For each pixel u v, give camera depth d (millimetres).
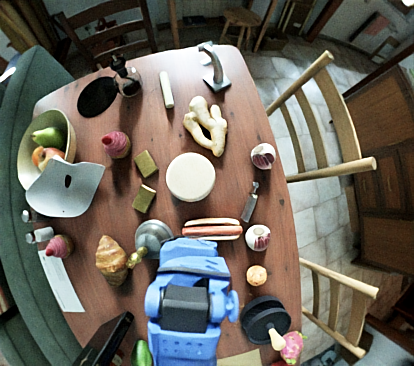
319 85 362
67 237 295
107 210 323
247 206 329
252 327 273
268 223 353
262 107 380
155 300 78
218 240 340
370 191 905
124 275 286
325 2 811
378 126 723
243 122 371
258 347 317
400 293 1224
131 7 341
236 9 794
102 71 351
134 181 335
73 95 337
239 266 338
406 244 575
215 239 313
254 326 273
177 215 337
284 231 355
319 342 1048
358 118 877
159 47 1182
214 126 329
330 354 976
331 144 1242
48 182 233
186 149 352
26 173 253
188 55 378
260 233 300
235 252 341
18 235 264
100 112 338
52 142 265
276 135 1187
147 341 293
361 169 287
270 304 324
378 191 827
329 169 390
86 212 316
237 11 791
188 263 127
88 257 305
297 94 457
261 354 314
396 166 647
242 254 342
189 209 341
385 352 624
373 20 826
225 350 309
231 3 954
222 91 374
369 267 912
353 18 967
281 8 1059
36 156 259
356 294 303
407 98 449
